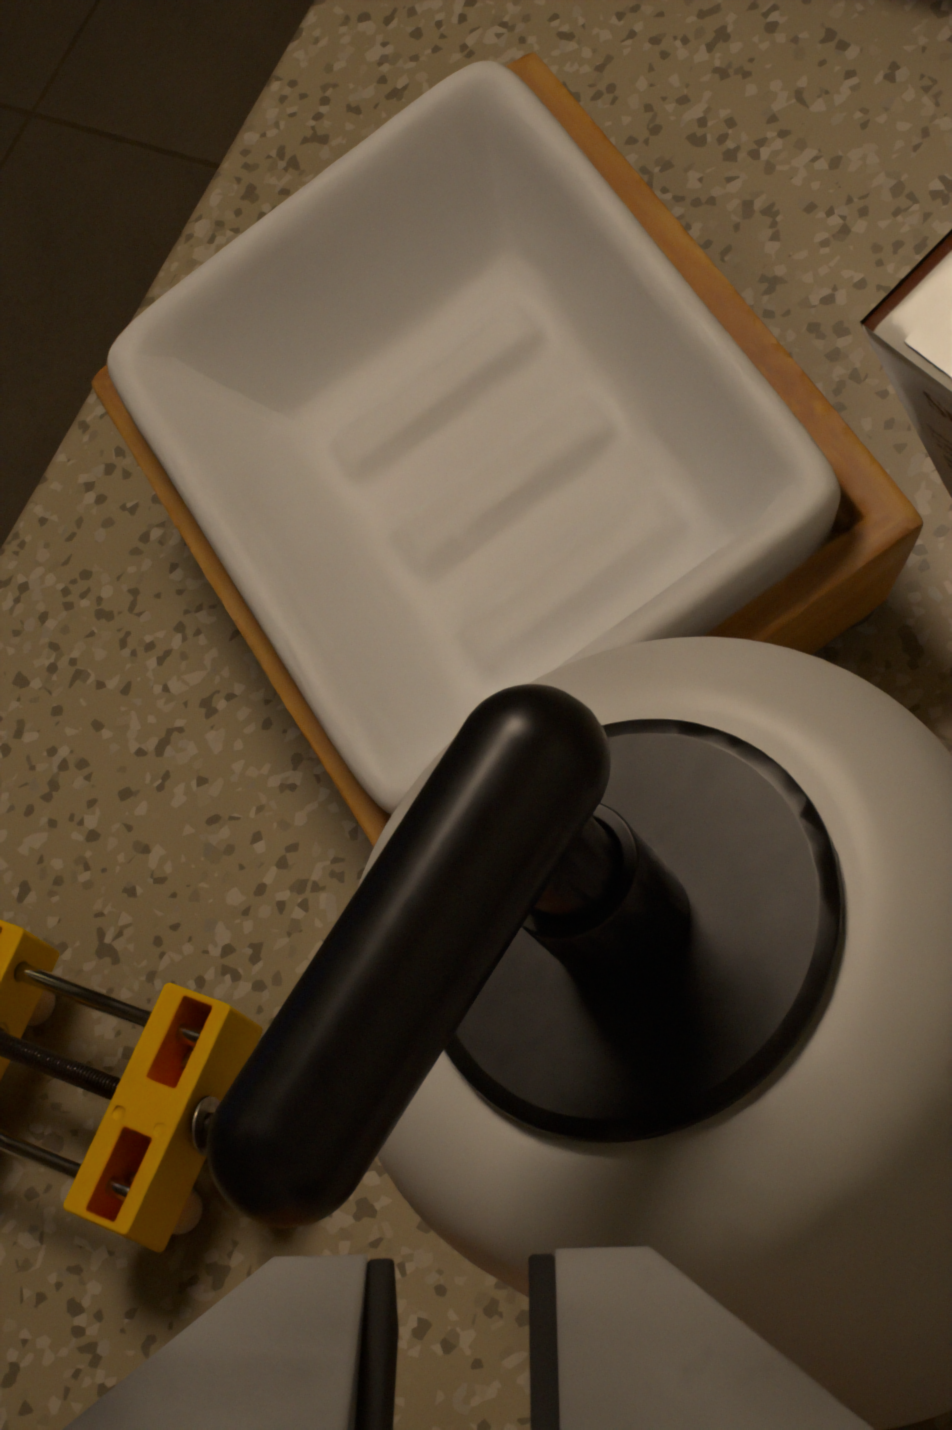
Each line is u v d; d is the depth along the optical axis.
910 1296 0.350
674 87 0.524
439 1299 0.448
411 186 0.483
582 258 0.467
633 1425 0.183
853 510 0.435
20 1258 0.480
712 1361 0.191
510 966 0.341
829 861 0.331
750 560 0.423
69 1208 0.453
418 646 0.467
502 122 0.475
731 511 0.451
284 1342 0.195
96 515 0.537
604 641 0.426
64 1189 0.482
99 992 0.471
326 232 0.483
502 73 0.475
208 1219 0.469
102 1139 0.456
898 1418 0.394
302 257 0.484
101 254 1.809
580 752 0.299
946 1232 0.342
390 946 0.294
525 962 0.340
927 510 0.470
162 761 0.509
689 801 0.340
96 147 1.847
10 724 0.525
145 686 0.517
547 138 0.466
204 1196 0.471
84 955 0.499
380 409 0.489
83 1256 0.475
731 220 0.508
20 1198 0.484
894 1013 0.324
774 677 0.348
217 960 0.488
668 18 0.531
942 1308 0.359
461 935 0.295
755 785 0.338
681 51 0.527
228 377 0.491
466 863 0.296
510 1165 0.334
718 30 0.525
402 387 0.490
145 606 0.524
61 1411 0.466
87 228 1.822
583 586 0.460
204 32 1.850
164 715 0.512
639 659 0.356
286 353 0.492
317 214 0.482
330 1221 0.460
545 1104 0.332
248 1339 0.196
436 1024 0.296
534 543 0.470
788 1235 0.324
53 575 0.535
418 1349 0.446
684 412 0.453
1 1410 0.470
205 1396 0.189
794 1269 0.327
